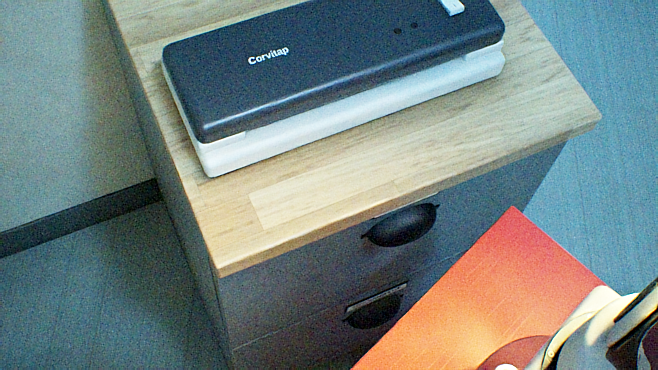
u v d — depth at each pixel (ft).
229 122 2.378
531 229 2.541
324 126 2.548
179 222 3.794
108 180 4.729
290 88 2.440
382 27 2.588
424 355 2.308
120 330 4.730
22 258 4.917
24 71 3.627
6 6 3.258
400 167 2.610
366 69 2.501
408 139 2.667
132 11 2.865
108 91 4.019
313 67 2.486
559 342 1.718
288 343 3.726
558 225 5.289
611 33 6.178
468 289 2.422
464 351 2.322
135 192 4.944
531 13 6.227
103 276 4.893
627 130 5.720
